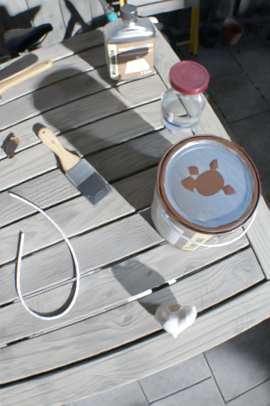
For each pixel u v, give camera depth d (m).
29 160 0.598
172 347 0.496
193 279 0.532
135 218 0.564
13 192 0.578
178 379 1.126
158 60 0.678
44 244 0.548
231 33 1.540
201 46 1.638
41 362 0.484
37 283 0.527
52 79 0.661
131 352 0.493
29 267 0.535
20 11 1.107
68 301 0.519
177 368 1.140
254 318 0.510
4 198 0.574
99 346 0.496
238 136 1.454
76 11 1.243
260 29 1.715
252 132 1.463
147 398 1.100
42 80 0.661
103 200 0.574
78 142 0.610
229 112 1.496
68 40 0.701
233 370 1.133
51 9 1.172
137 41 0.539
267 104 1.526
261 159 1.419
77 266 0.533
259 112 1.502
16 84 0.629
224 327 0.506
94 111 0.633
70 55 0.691
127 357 0.490
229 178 0.429
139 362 0.488
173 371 1.136
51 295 0.521
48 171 0.599
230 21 1.573
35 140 0.612
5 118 0.630
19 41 0.941
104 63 0.675
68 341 0.497
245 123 1.478
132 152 0.604
